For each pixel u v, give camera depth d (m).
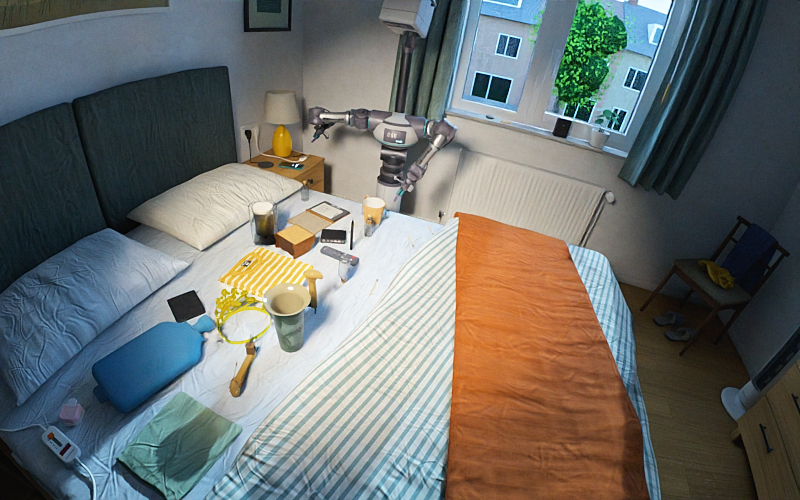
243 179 1.495
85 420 0.667
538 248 1.494
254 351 0.907
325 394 0.774
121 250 1.010
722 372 1.857
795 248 1.708
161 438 0.681
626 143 2.098
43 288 0.792
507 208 2.396
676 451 1.400
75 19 0.843
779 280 1.807
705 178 1.974
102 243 1.013
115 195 1.214
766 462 1.121
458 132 2.304
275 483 0.616
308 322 1.060
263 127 2.140
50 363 0.691
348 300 1.167
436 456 0.721
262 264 1.184
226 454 0.702
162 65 1.303
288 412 0.721
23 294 0.760
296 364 0.931
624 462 0.727
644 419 0.892
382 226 1.595
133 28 1.102
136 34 1.126
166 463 0.640
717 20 1.424
